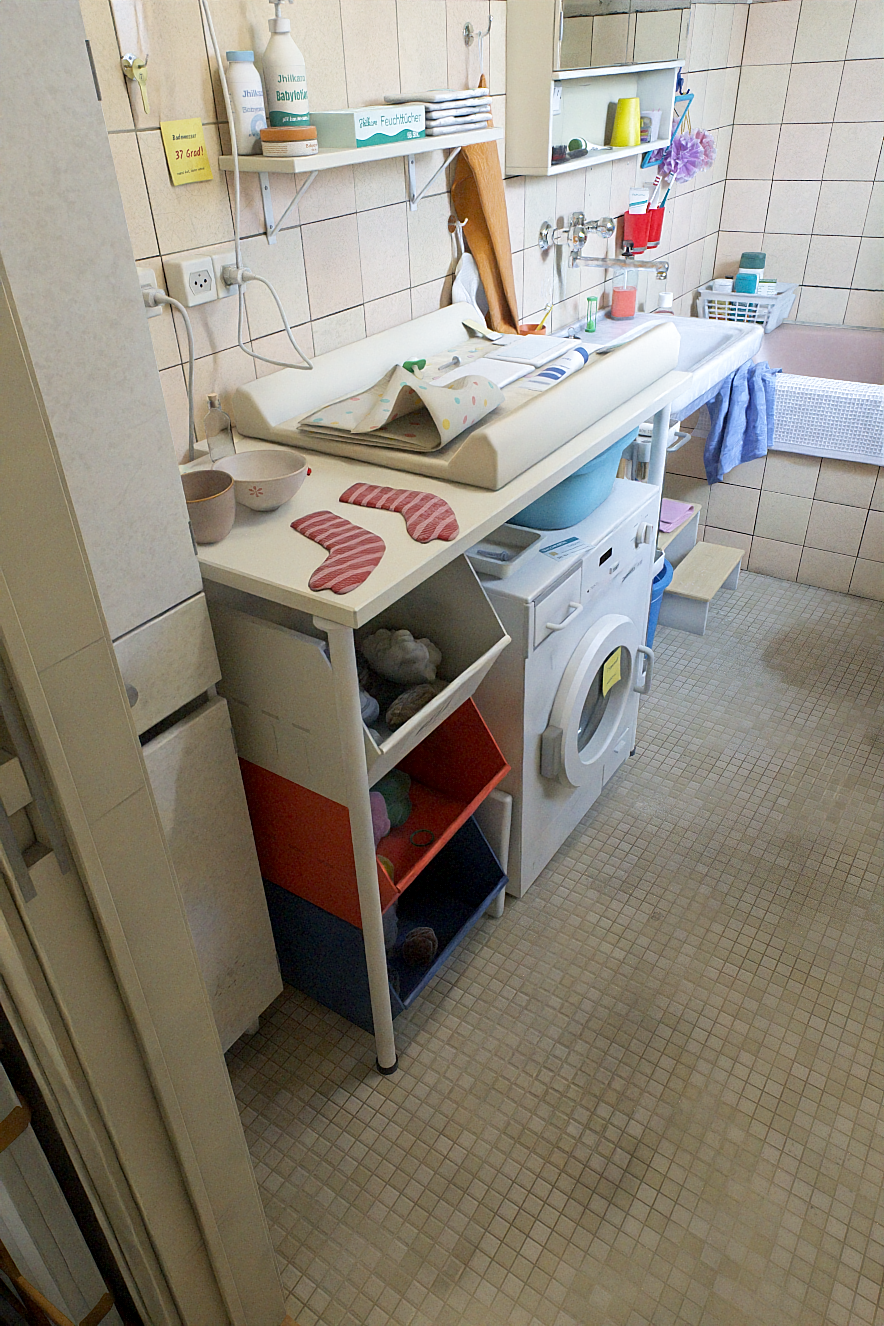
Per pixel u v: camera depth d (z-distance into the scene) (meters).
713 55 2.711
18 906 0.674
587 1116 1.447
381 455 1.351
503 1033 1.572
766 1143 1.405
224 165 1.368
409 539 1.154
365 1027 1.565
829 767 2.121
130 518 0.997
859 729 2.235
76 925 0.714
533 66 1.863
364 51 1.556
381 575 1.074
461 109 1.606
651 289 2.824
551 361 1.705
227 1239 1.050
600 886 1.840
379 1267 1.282
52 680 0.630
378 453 1.353
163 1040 0.847
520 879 1.766
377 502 1.241
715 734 2.237
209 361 1.461
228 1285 1.058
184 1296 1.008
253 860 1.364
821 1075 1.493
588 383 1.439
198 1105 0.925
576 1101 1.468
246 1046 1.570
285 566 1.103
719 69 2.776
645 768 2.139
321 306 1.637
